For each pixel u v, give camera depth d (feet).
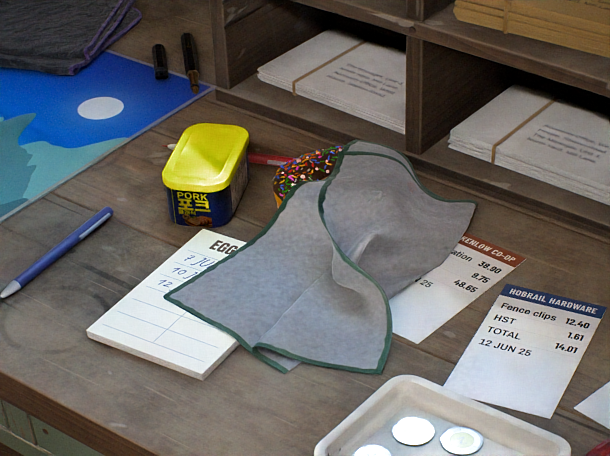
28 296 3.583
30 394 3.327
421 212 3.700
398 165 3.765
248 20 4.204
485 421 3.109
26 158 4.096
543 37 3.548
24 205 3.902
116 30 4.689
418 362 3.333
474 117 3.995
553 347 3.353
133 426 3.186
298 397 3.249
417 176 3.964
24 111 4.313
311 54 4.345
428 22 3.661
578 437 3.106
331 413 3.202
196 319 3.449
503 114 4.004
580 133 3.912
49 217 3.862
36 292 3.595
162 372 3.334
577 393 3.223
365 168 3.731
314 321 3.439
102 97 4.362
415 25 3.667
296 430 3.161
